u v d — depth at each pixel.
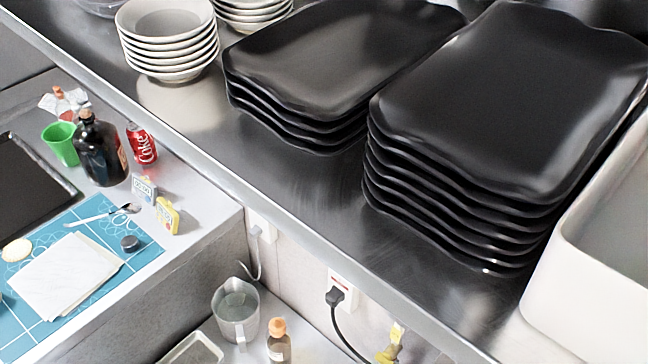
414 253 0.374
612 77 0.381
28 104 1.568
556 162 0.314
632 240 0.383
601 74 0.387
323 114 0.388
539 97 0.366
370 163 0.354
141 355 1.298
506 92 0.370
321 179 0.423
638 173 0.432
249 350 1.386
